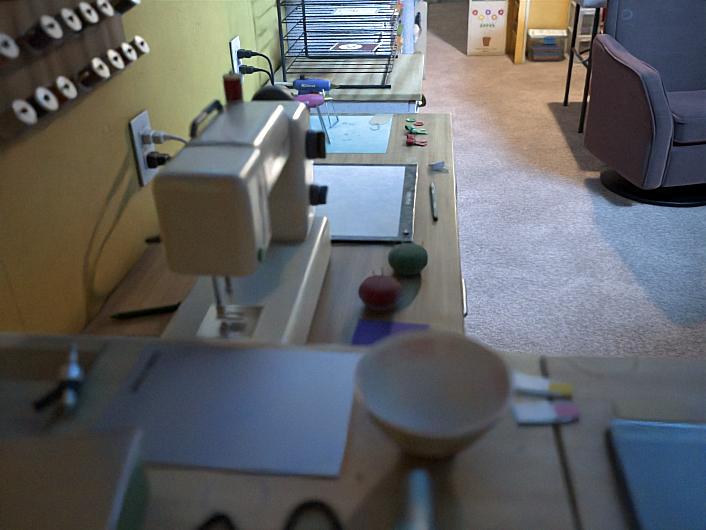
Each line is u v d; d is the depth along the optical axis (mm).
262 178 748
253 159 730
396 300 965
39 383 604
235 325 823
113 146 1045
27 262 828
